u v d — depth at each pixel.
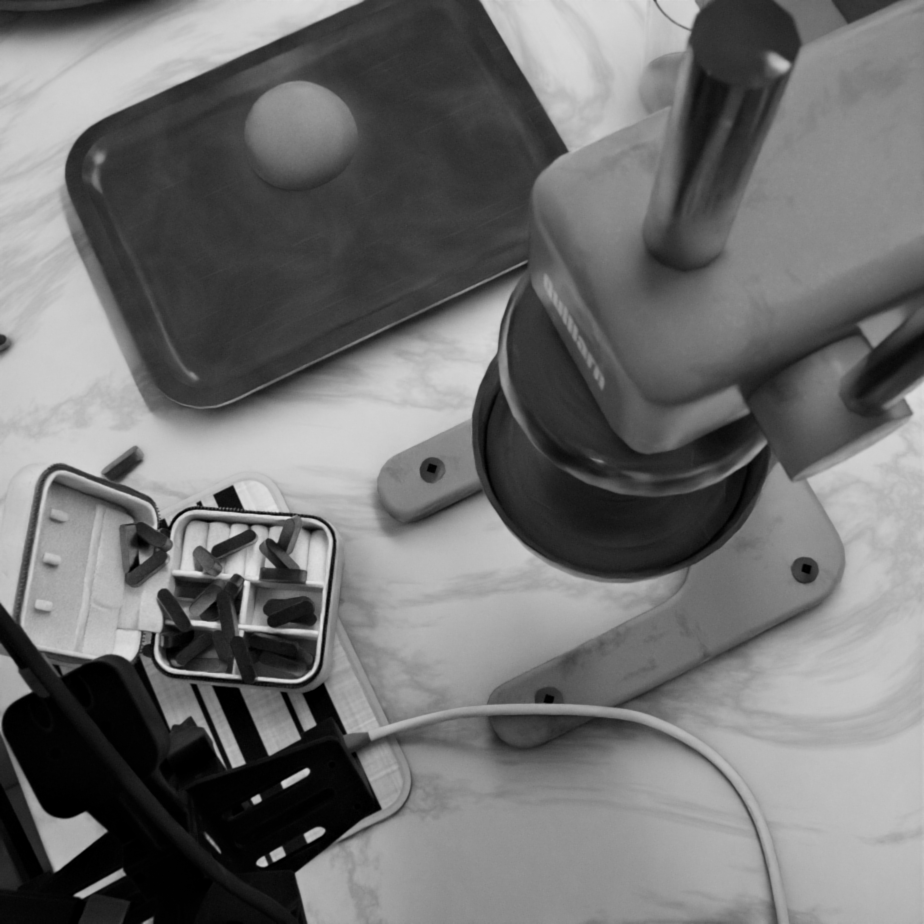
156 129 0.781
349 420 0.733
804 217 0.306
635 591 0.698
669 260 0.300
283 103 0.748
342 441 0.730
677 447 0.348
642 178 0.311
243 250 0.762
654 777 0.670
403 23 0.796
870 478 0.709
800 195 0.308
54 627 0.625
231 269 0.759
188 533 0.696
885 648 0.682
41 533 0.618
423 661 0.693
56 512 0.624
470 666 0.691
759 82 0.222
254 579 0.678
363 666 0.694
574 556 0.493
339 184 0.771
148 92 0.800
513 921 0.653
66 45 0.814
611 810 0.666
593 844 0.662
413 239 0.758
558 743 0.677
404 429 0.730
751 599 0.671
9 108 0.803
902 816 0.658
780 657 0.684
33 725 0.418
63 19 0.819
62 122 0.798
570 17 0.800
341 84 0.790
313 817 0.491
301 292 0.752
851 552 0.698
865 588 0.692
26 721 0.417
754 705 0.677
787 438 0.318
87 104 0.800
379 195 0.768
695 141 0.245
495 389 0.508
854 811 0.660
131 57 0.808
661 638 0.668
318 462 0.727
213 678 0.666
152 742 0.420
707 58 0.223
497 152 0.772
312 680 0.657
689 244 0.288
